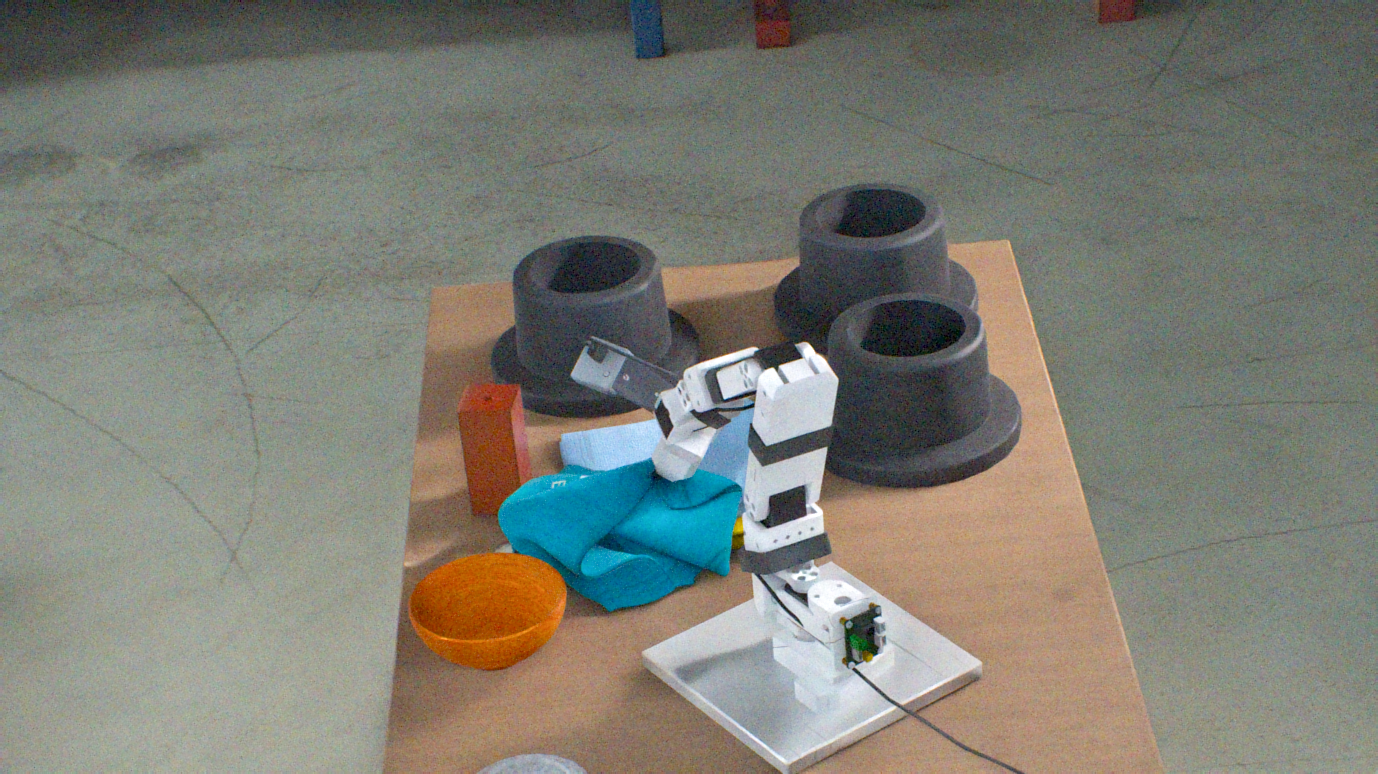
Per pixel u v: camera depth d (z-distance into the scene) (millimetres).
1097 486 3338
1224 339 3626
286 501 3428
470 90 4483
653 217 4043
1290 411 3459
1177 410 3479
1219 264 3805
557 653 2071
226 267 3992
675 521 2145
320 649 3148
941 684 1984
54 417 3647
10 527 3417
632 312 2358
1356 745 2877
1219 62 4388
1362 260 3789
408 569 2182
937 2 4675
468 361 2466
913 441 2243
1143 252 3850
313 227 4086
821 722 1952
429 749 1979
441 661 2071
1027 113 4269
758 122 4305
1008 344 2430
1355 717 2917
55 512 3441
